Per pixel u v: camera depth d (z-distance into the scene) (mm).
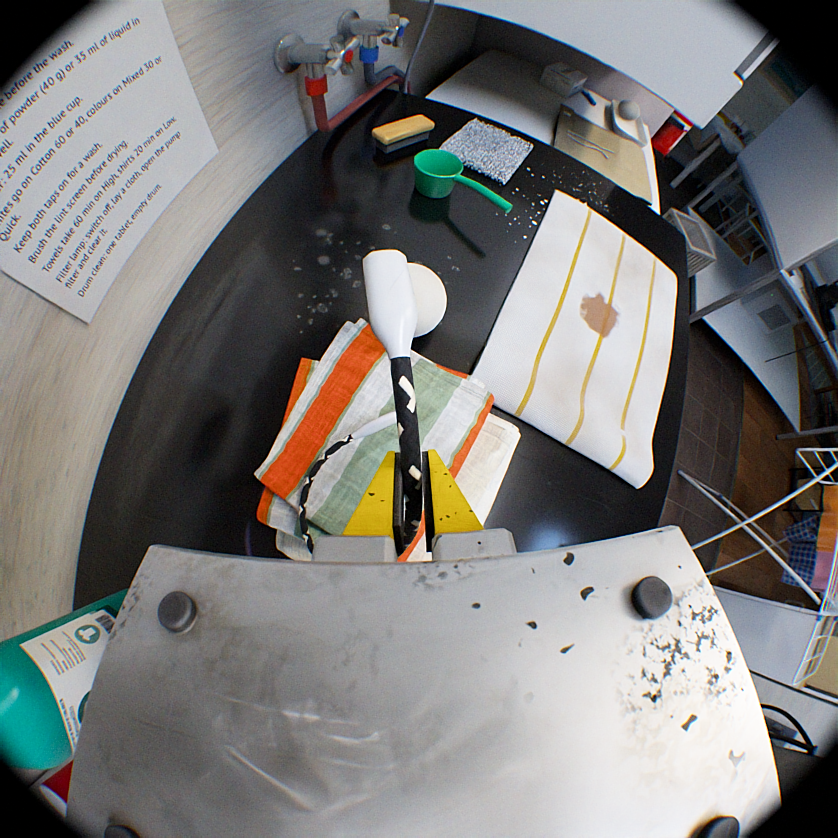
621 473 287
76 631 125
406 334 82
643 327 324
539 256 320
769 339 1308
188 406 264
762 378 1232
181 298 277
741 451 1396
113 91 77
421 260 308
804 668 392
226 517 255
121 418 253
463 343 300
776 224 638
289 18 142
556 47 442
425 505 80
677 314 345
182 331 273
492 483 270
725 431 1391
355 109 325
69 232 121
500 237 324
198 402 266
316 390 272
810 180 373
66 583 204
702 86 150
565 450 296
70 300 151
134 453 251
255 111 218
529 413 283
